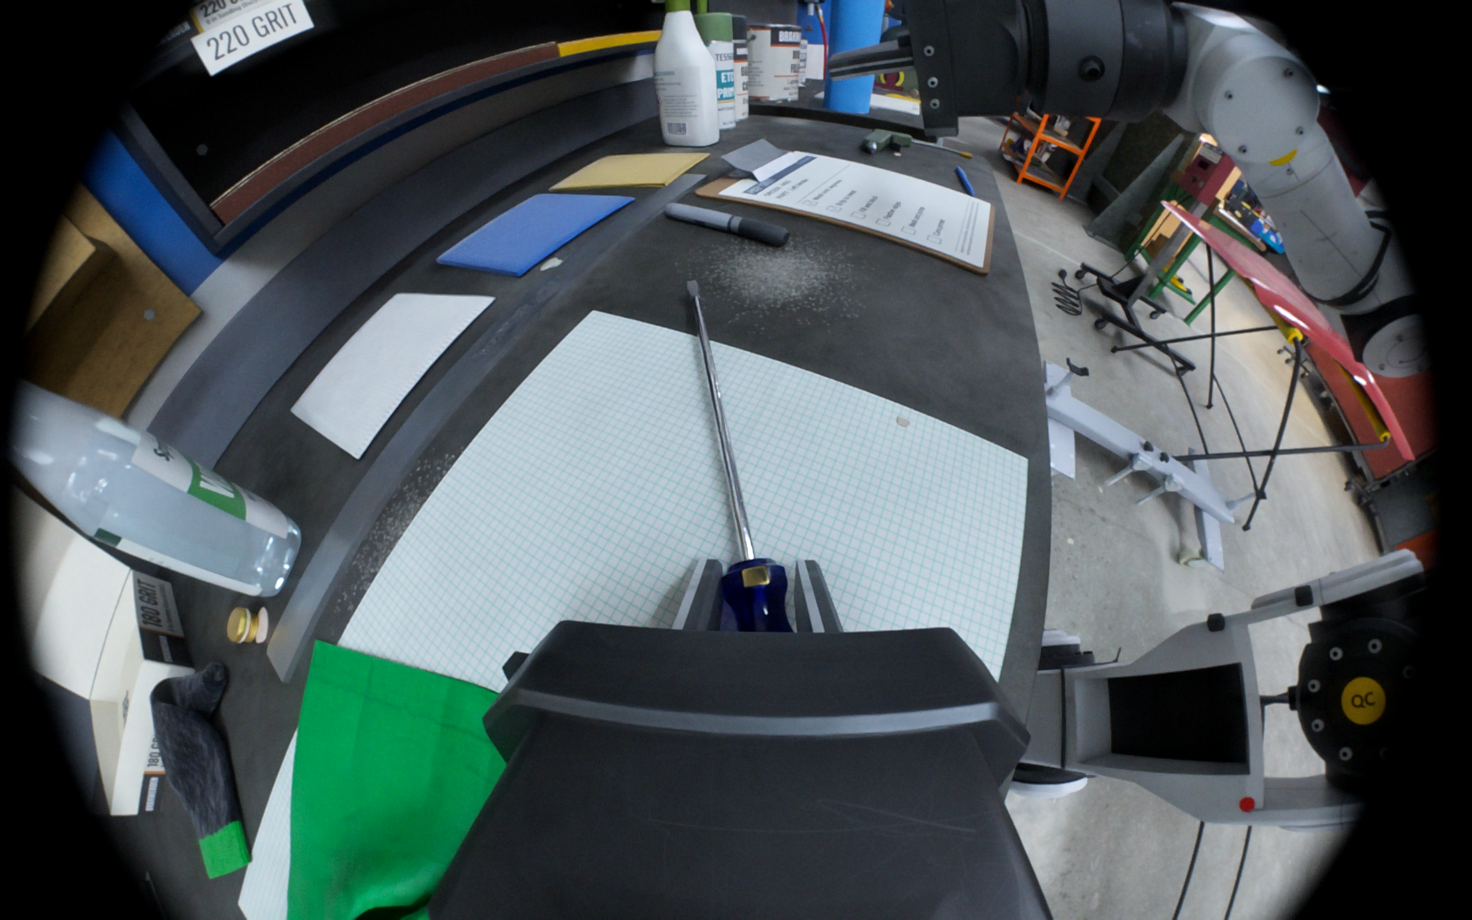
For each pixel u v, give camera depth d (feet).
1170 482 2.817
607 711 0.181
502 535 0.539
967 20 0.321
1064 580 3.129
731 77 1.389
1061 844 1.898
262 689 0.393
